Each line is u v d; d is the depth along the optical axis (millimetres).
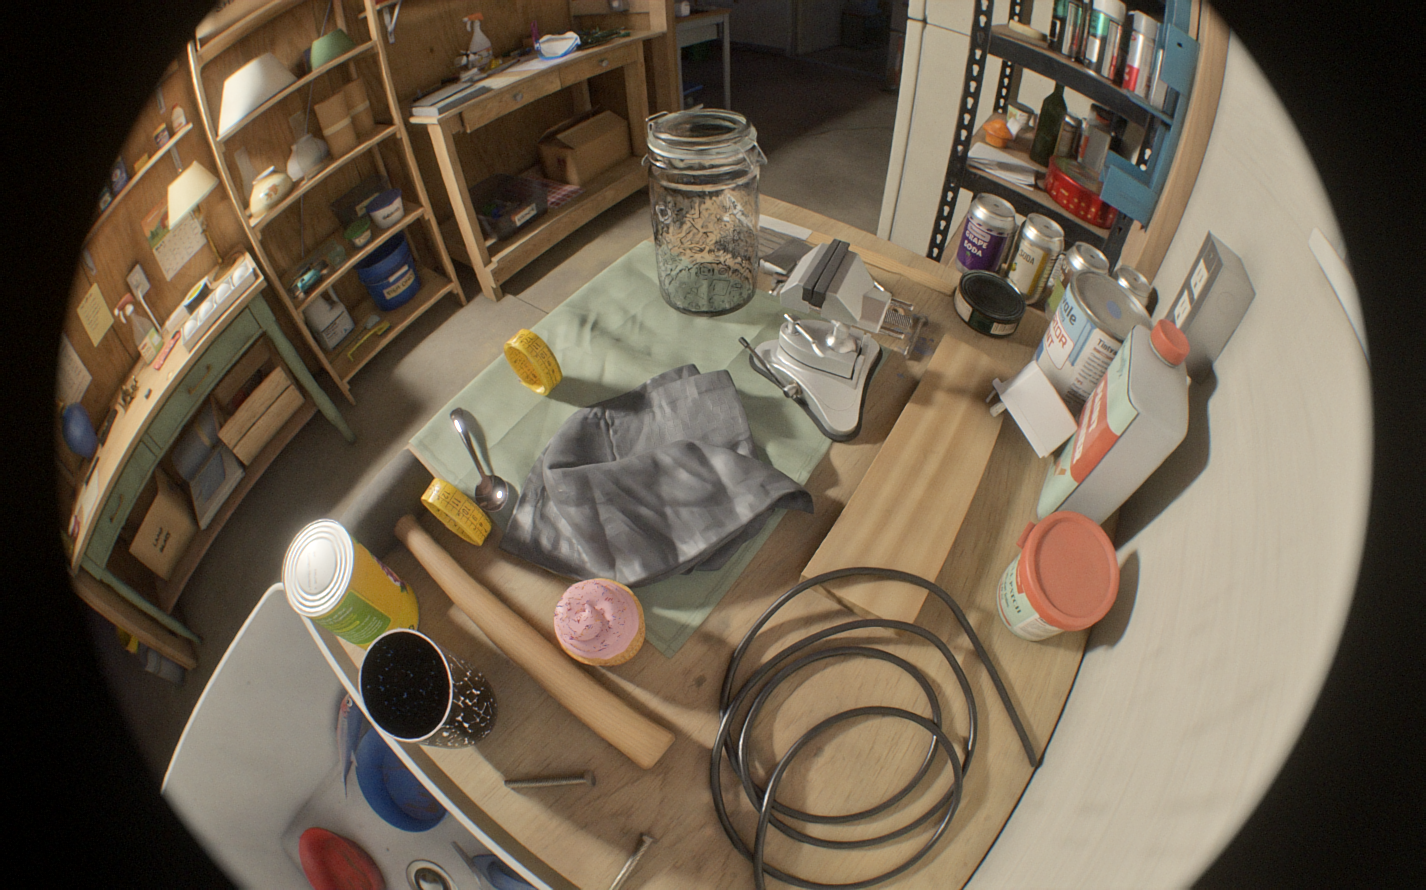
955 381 470
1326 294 105
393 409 1665
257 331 1056
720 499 397
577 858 262
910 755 302
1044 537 321
